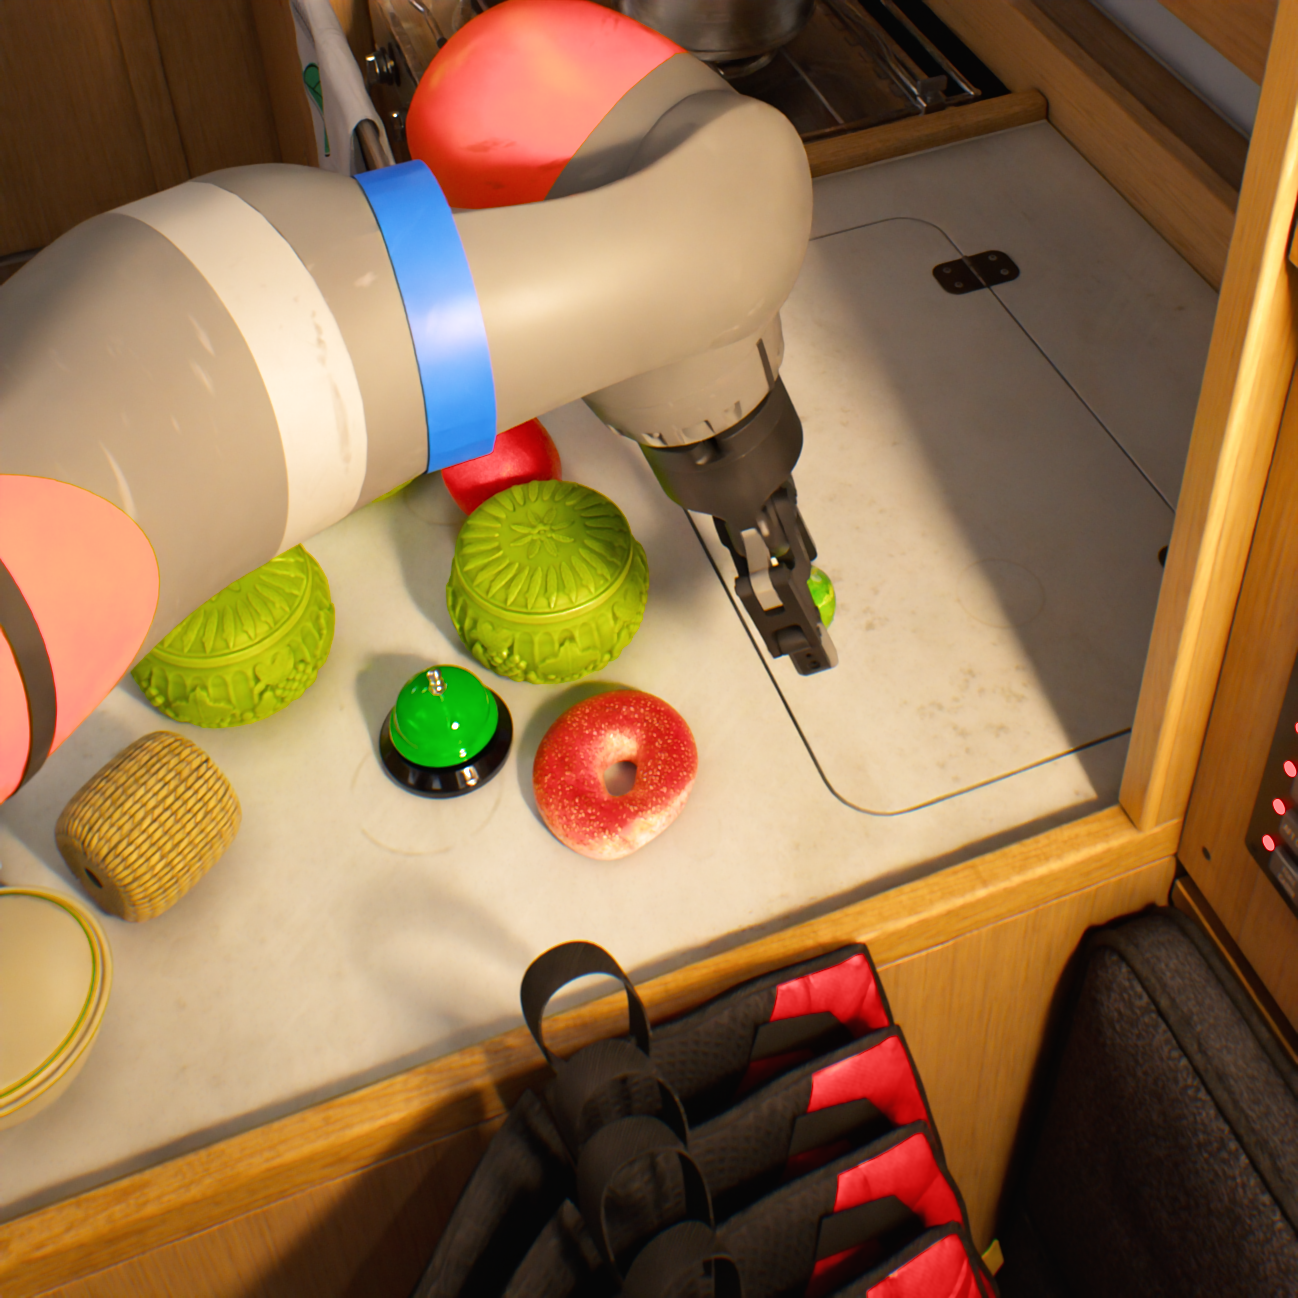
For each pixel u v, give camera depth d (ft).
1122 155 4.425
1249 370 2.311
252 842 3.053
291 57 7.239
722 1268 2.255
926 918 2.837
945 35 6.002
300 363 1.885
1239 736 2.715
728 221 2.199
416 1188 2.732
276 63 8.155
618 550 3.262
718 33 5.035
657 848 3.016
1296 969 2.715
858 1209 2.492
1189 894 3.026
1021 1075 3.296
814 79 5.240
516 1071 2.653
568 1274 2.357
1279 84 2.089
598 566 3.217
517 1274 2.316
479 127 2.289
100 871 2.818
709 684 3.289
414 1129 2.633
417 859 3.015
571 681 3.306
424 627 3.421
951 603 3.425
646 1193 2.425
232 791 2.950
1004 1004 3.105
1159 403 3.853
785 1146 2.558
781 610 2.682
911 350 4.021
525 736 3.210
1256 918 2.798
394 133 5.288
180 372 1.791
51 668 1.589
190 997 2.829
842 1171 2.498
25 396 1.680
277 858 3.026
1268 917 2.760
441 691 3.103
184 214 1.942
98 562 1.649
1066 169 4.565
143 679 3.178
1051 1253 3.395
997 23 4.903
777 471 2.679
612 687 3.291
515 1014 2.788
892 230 4.383
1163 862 3.020
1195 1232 2.762
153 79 8.868
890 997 2.939
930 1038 3.076
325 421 1.906
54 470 1.640
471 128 2.295
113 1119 2.676
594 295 2.084
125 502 1.691
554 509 3.323
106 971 2.662
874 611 3.415
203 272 1.873
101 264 1.854
